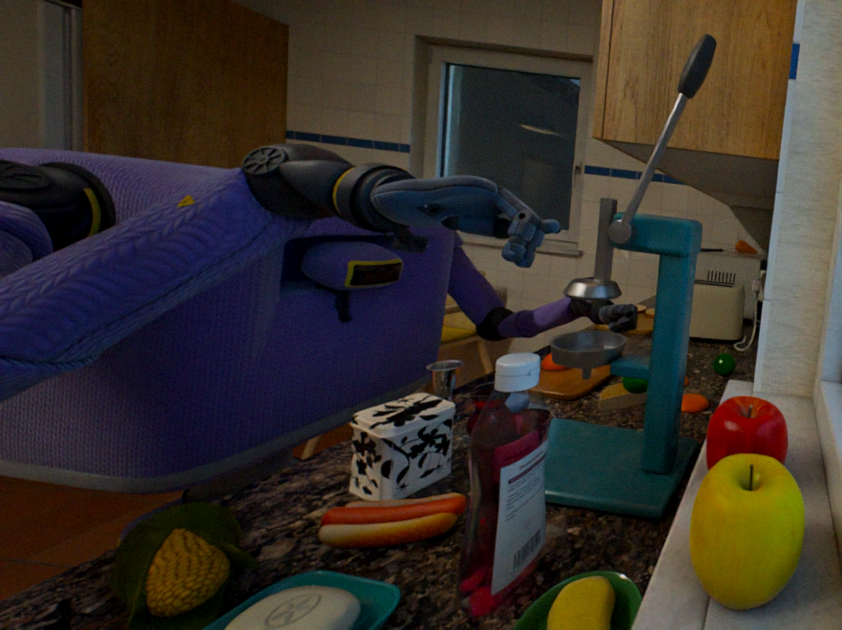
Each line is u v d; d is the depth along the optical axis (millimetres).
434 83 2073
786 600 224
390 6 1987
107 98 1499
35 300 263
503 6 1982
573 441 584
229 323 504
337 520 390
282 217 337
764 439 300
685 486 545
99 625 305
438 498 436
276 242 339
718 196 1529
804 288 503
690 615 209
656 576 229
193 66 1701
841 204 453
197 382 489
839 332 461
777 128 617
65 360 281
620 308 836
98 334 286
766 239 2048
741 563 204
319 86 2018
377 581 344
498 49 2065
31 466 463
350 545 386
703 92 615
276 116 1990
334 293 651
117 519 1299
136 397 463
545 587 377
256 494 446
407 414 474
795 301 504
